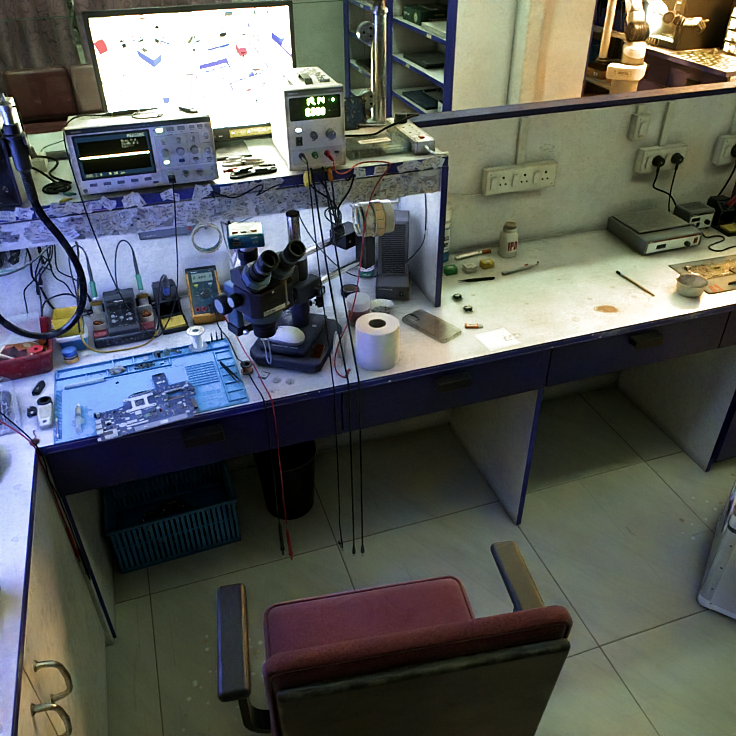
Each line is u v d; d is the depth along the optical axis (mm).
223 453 1755
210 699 1868
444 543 2299
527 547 2282
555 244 2406
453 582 1586
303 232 2147
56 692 1335
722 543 1941
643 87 4852
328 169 1706
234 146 1864
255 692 1883
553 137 2249
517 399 2168
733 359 2325
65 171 1741
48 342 1918
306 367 1780
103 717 1715
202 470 2459
